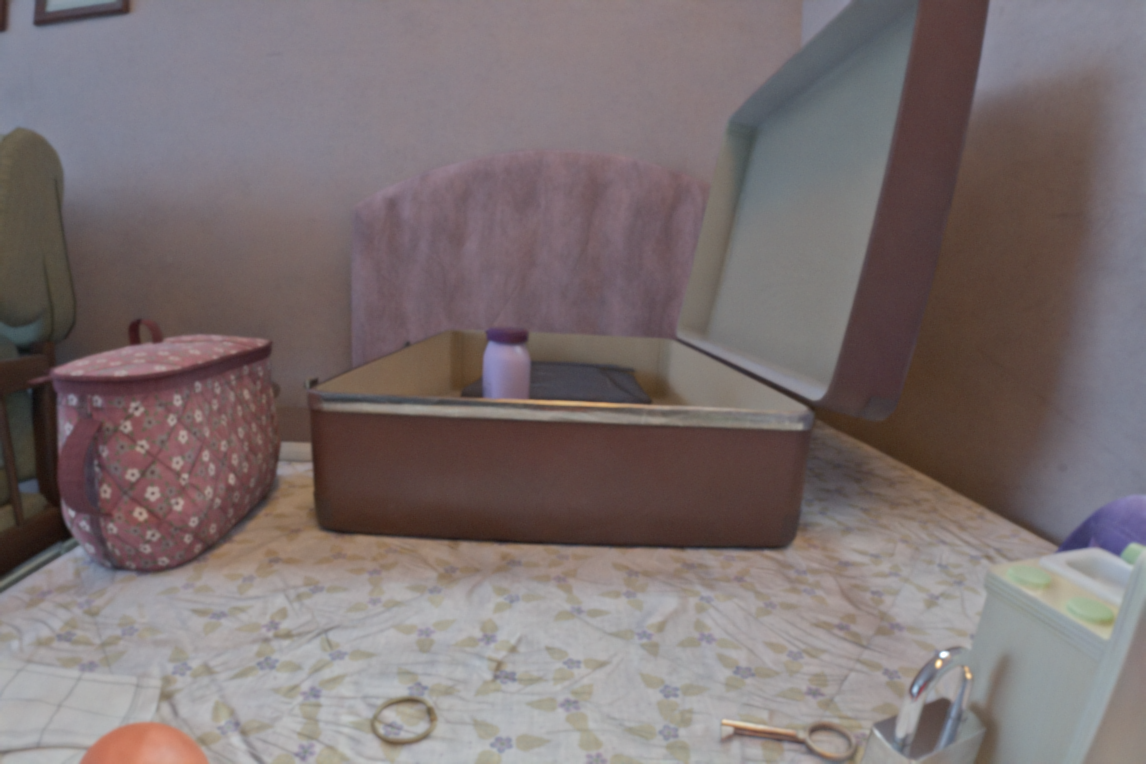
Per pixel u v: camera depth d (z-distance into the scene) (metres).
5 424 0.835
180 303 1.173
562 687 0.291
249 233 1.156
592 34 1.122
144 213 1.127
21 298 0.850
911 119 0.396
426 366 0.838
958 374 0.700
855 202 0.569
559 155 1.107
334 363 1.224
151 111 1.084
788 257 0.730
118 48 1.048
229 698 0.257
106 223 1.124
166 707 0.244
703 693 0.289
